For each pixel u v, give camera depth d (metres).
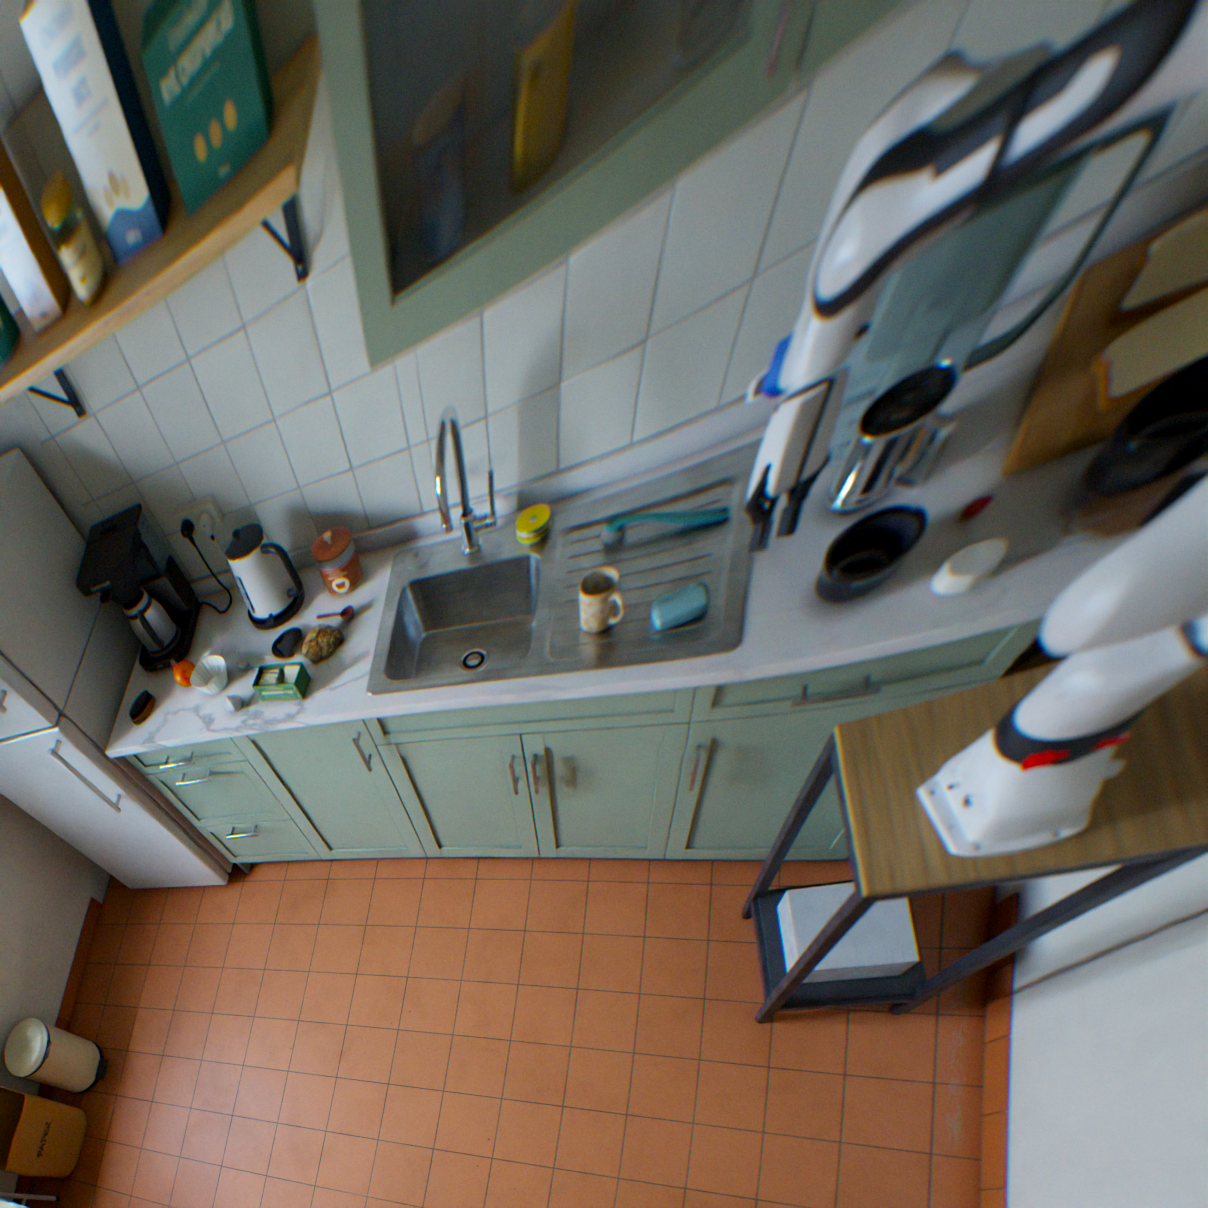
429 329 1.020
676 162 0.869
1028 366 1.097
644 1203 1.838
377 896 2.451
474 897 2.283
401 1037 2.289
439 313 1.003
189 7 0.955
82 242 1.141
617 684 1.277
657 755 1.496
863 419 1.086
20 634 1.639
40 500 1.632
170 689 1.881
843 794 1.144
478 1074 2.144
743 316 1.163
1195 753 0.959
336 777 1.919
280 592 1.669
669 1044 1.900
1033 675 1.053
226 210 1.046
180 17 0.961
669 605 1.234
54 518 1.678
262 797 2.113
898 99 0.829
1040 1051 1.396
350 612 1.610
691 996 1.899
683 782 1.553
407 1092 2.236
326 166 1.100
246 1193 2.414
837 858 1.685
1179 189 1.052
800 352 0.938
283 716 1.656
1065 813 0.957
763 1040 1.784
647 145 0.861
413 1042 2.266
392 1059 2.285
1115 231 1.079
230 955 2.683
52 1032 2.592
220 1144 2.507
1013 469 1.059
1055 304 1.105
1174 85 0.691
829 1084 1.686
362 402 1.353
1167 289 1.022
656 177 0.878
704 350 1.200
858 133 1.022
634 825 1.794
